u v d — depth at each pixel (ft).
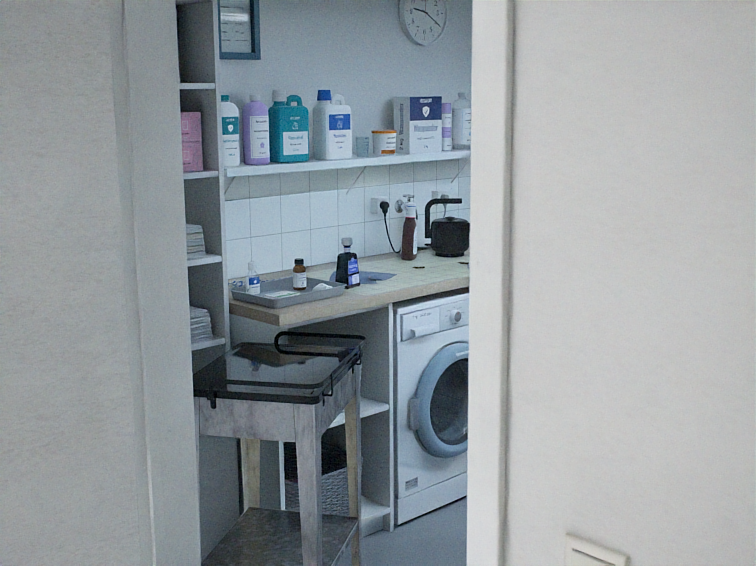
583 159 3.455
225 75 11.873
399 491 12.071
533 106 3.578
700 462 3.287
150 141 6.052
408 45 13.924
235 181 12.150
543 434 3.757
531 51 3.551
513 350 3.807
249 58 11.919
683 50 3.127
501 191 3.682
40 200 5.478
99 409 5.898
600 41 3.340
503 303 3.765
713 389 3.215
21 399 5.565
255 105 11.550
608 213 3.411
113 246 5.812
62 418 5.747
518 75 3.608
